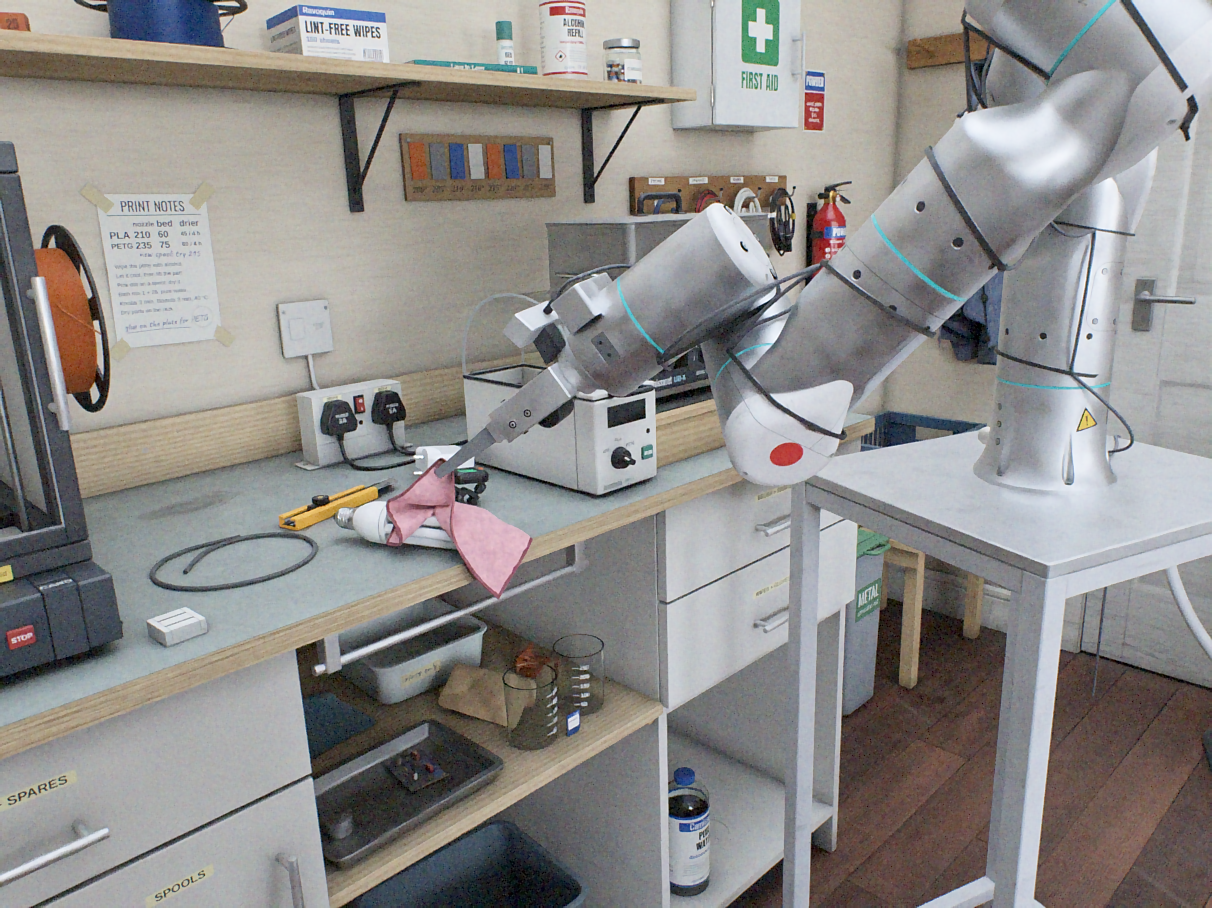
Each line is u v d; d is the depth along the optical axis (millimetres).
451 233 1670
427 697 1406
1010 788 951
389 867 1055
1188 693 2396
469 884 1502
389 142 1554
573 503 1203
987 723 2292
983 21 695
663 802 1426
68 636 801
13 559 807
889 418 2773
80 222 1251
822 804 1840
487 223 1722
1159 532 937
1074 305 1021
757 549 1460
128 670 802
